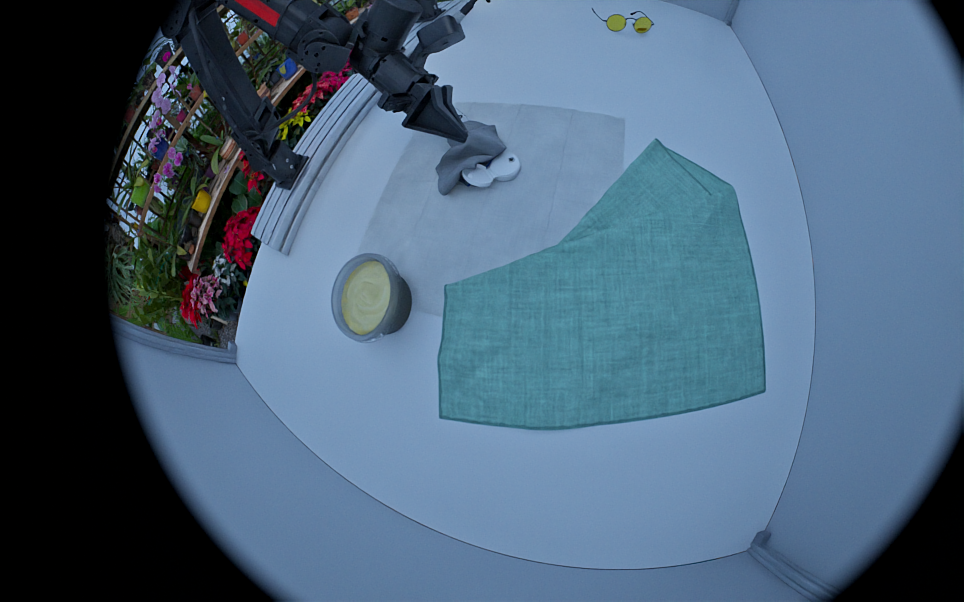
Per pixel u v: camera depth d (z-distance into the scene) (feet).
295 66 3.866
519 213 1.035
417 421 0.752
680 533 0.553
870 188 0.571
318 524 0.290
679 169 1.108
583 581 0.433
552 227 1.012
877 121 0.469
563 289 0.909
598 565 0.516
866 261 0.583
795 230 1.006
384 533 0.435
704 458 0.682
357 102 1.207
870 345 0.468
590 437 0.743
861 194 0.631
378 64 0.739
